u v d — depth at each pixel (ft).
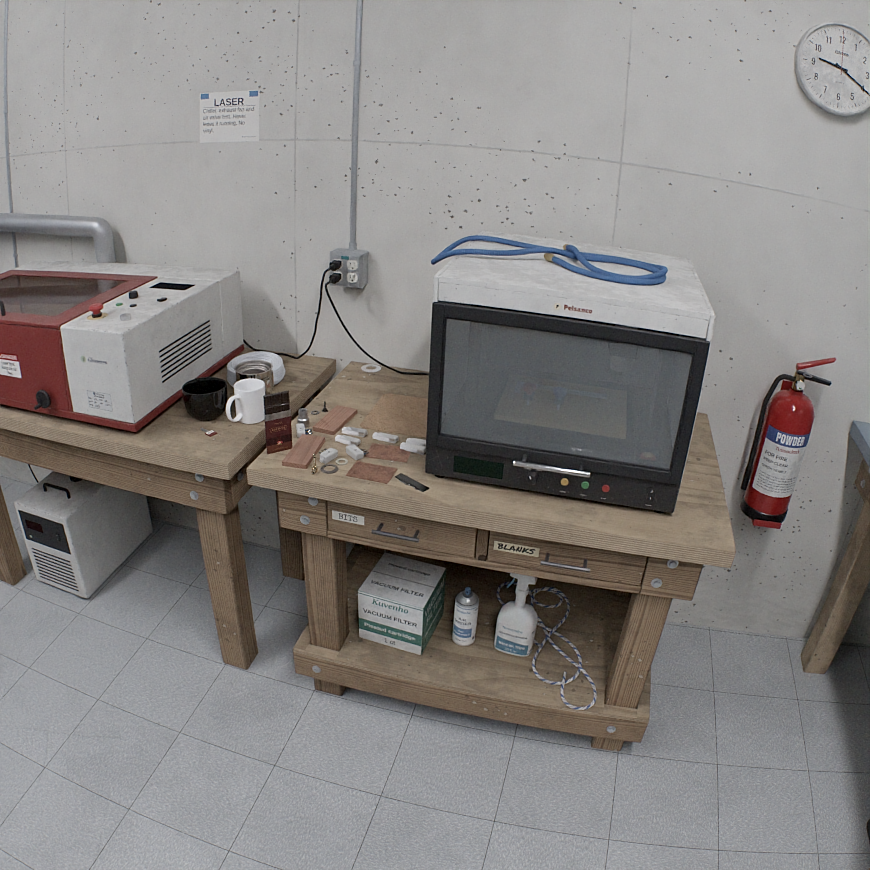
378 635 6.317
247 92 6.247
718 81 5.186
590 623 6.695
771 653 7.105
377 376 6.871
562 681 5.930
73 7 6.174
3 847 4.365
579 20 5.268
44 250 7.646
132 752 5.607
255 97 6.253
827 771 5.526
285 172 6.533
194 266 7.226
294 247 6.857
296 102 6.193
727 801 5.366
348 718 6.291
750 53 4.991
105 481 5.940
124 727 5.856
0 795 4.837
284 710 6.313
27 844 4.465
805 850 4.755
